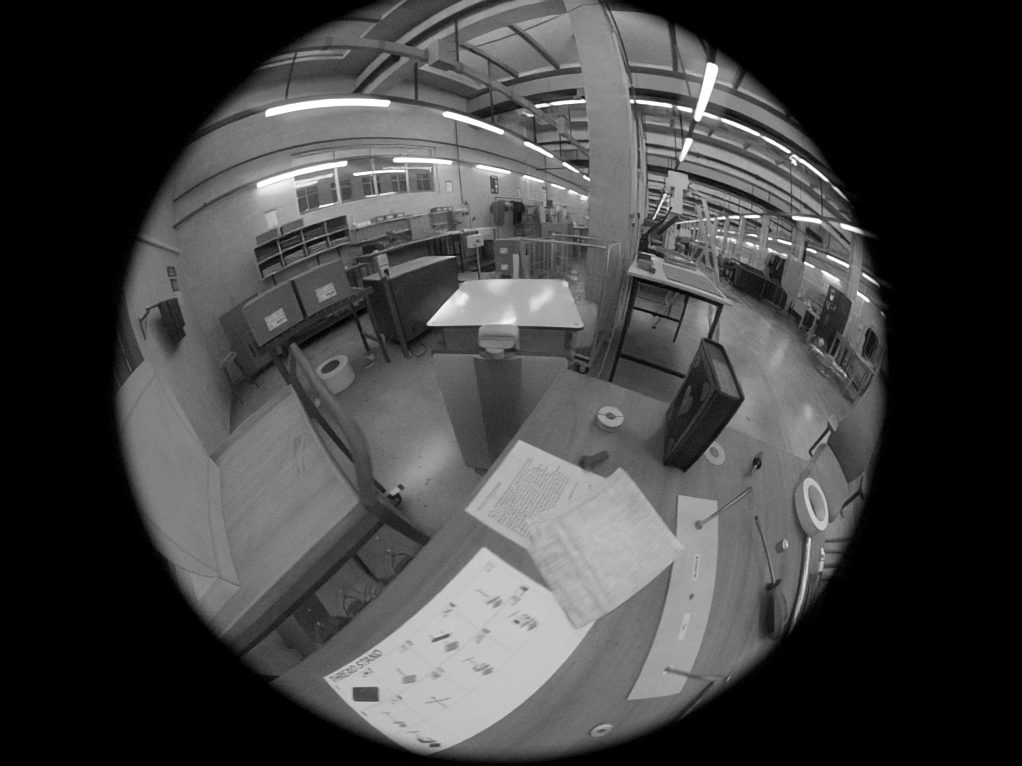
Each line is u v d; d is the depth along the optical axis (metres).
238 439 0.342
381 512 0.269
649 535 0.176
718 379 0.174
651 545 0.167
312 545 0.189
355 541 0.236
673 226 3.134
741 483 0.195
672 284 1.015
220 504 0.182
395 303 1.728
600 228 1.557
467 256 5.428
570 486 0.258
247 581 0.100
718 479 0.216
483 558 0.196
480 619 0.140
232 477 0.252
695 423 0.200
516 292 0.783
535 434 0.329
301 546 0.198
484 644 0.117
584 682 0.066
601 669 0.075
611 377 1.639
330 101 0.738
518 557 0.195
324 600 0.355
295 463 0.319
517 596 0.160
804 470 0.132
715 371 0.184
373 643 0.099
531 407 0.628
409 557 0.579
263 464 0.302
